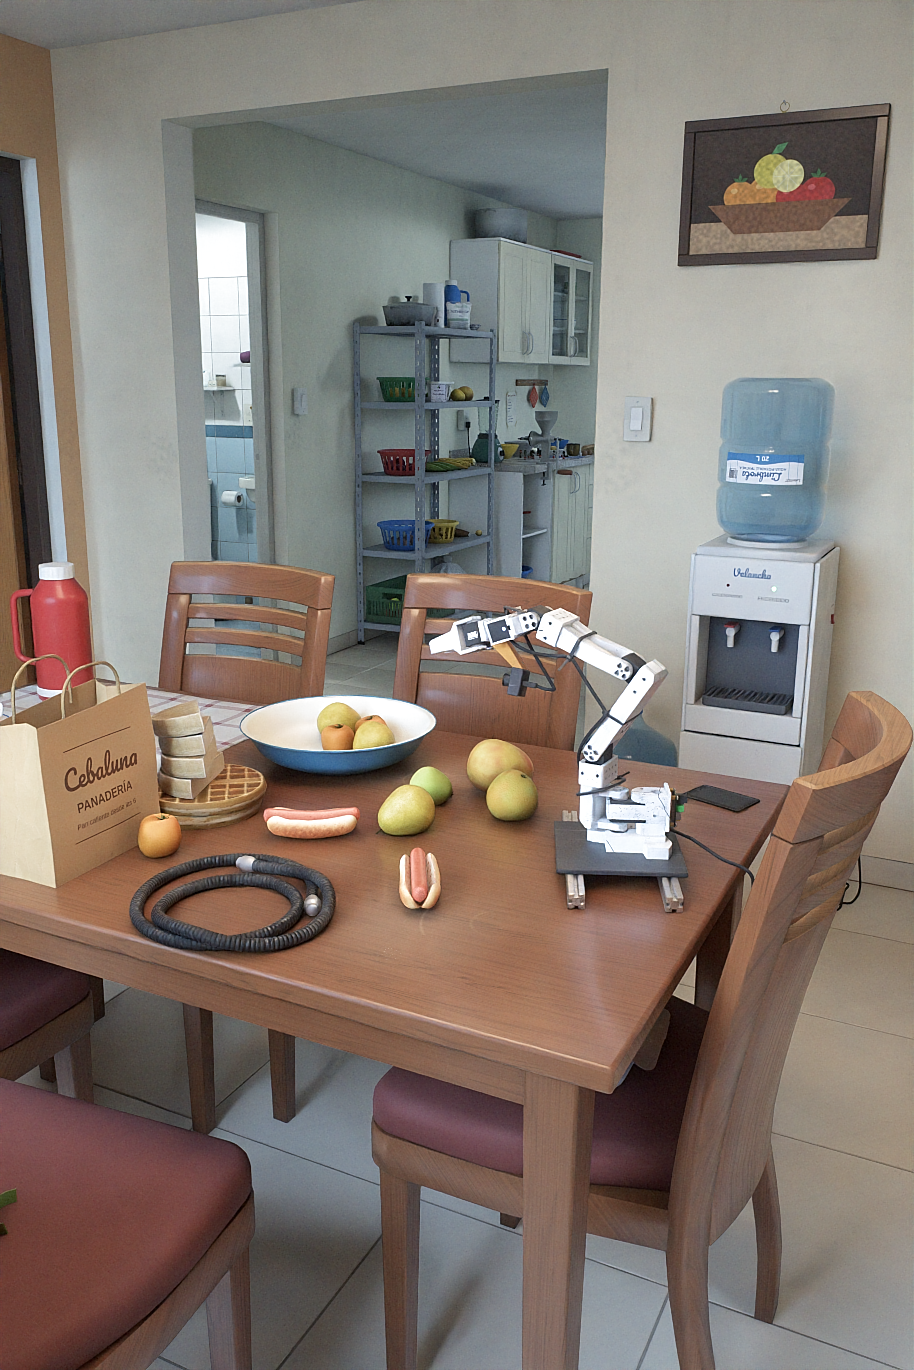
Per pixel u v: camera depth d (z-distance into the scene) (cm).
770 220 292.1
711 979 179.0
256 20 344.8
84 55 374.7
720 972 178.1
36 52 375.5
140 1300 114.4
